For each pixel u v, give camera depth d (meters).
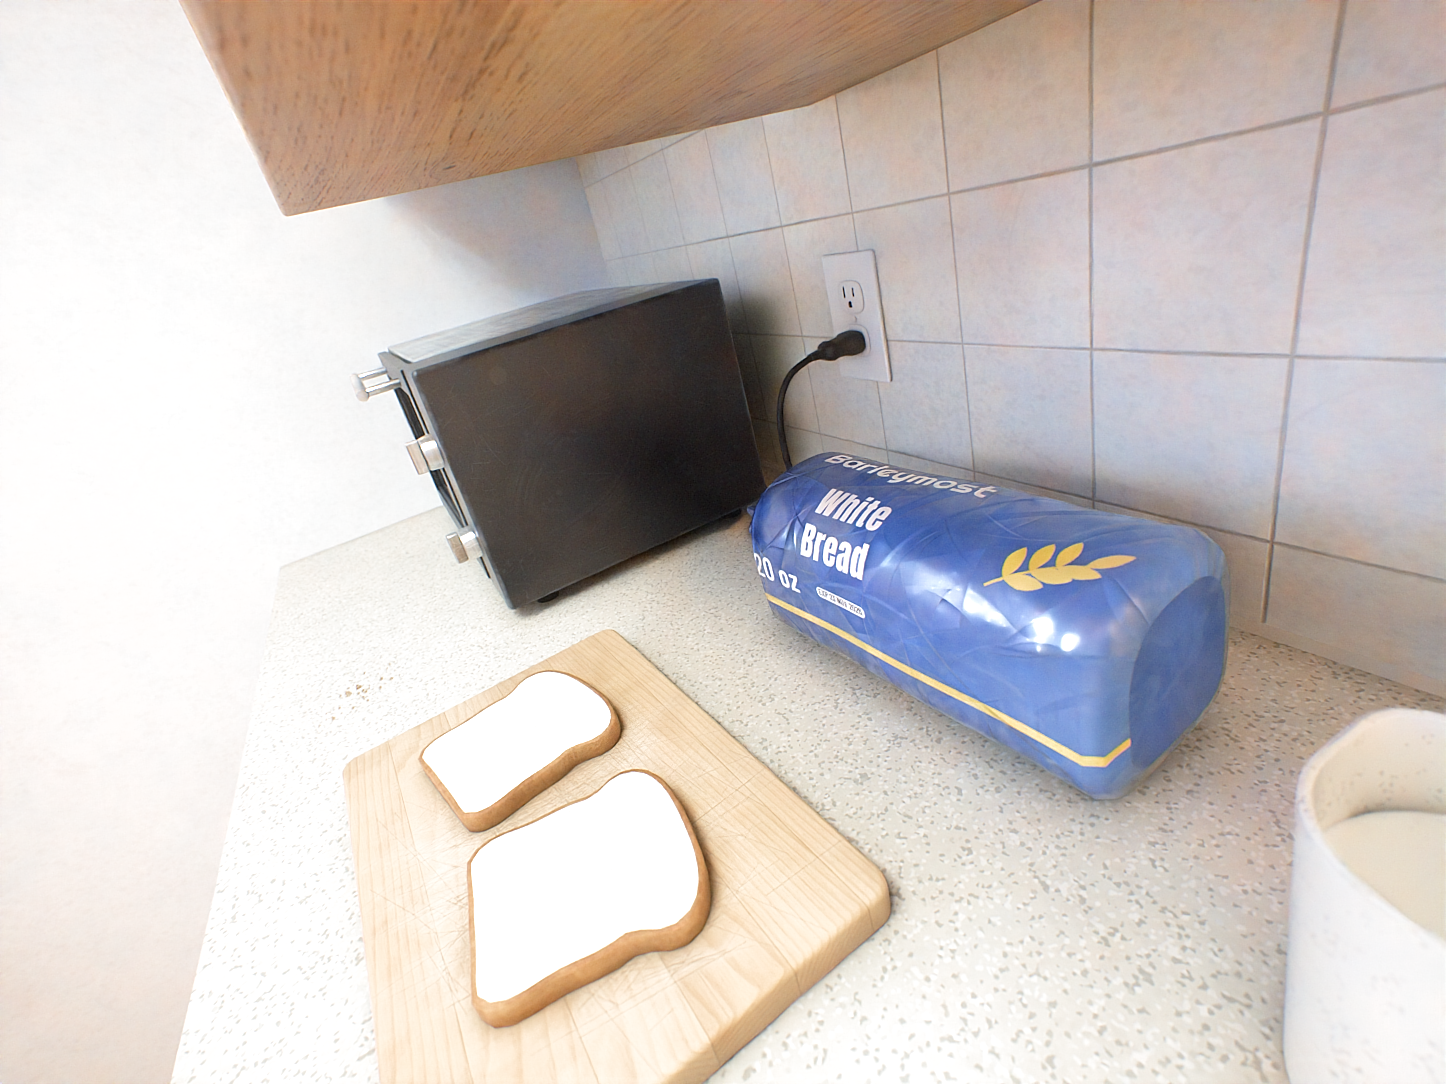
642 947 0.308
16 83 0.775
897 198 0.538
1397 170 0.301
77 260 0.828
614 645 0.552
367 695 0.615
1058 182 0.424
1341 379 0.343
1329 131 0.314
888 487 0.443
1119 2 0.362
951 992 0.285
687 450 0.698
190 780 1.029
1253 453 0.390
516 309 0.988
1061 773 0.345
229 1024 0.355
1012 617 0.333
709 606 0.611
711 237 0.799
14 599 0.884
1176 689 0.333
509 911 0.332
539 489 0.637
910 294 0.566
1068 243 0.433
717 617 0.592
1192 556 0.315
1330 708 0.366
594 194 1.040
